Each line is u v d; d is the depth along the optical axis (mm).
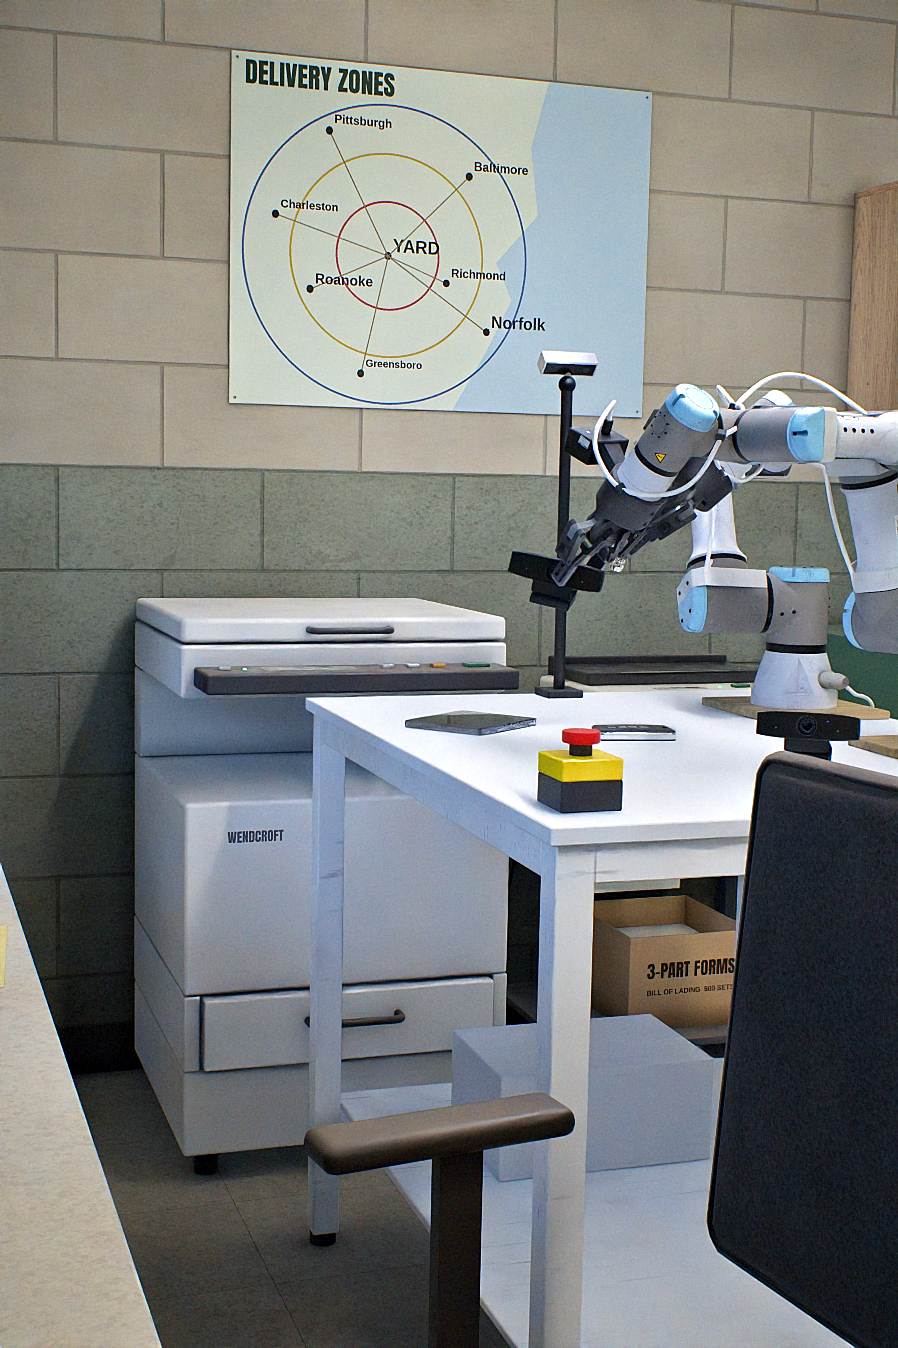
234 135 3333
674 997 3366
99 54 3243
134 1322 913
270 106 3349
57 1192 1078
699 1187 2361
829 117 3738
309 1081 2681
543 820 1684
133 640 3381
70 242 3263
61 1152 1142
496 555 3602
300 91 3364
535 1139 1421
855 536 2212
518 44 3499
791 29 3687
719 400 3727
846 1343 1933
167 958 3021
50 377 3278
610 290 3614
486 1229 2213
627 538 2142
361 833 2930
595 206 3583
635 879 1693
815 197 3747
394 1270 2602
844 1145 1297
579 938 1681
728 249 3695
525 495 3608
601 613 3692
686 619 2521
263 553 3445
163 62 3281
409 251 3468
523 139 3518
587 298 3599
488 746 2164
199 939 2860
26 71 3205
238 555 3429
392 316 3471
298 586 3475
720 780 1941
